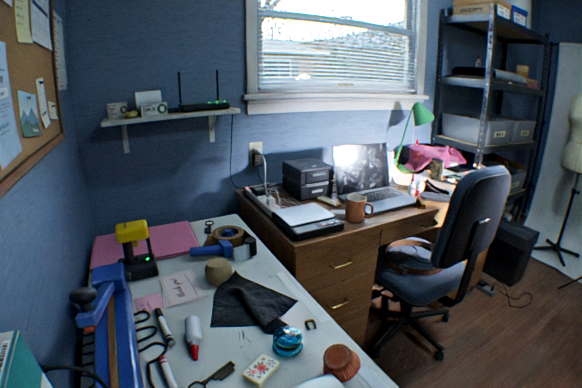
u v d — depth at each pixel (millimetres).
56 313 600
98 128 1260
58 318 604
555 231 2578
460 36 2043
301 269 1165
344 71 1726
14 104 499
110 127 1283
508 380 1279
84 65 1145
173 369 609
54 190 783
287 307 813
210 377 589
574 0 2115
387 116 1964
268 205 1346
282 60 1558
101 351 546
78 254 944
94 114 1233
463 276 1251
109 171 1342
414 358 1491
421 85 1994
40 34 662
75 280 835
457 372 1375
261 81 1546
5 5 420
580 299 1762
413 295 1299
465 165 2435
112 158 1330
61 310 640
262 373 597
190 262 1009
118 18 1141
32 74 615
